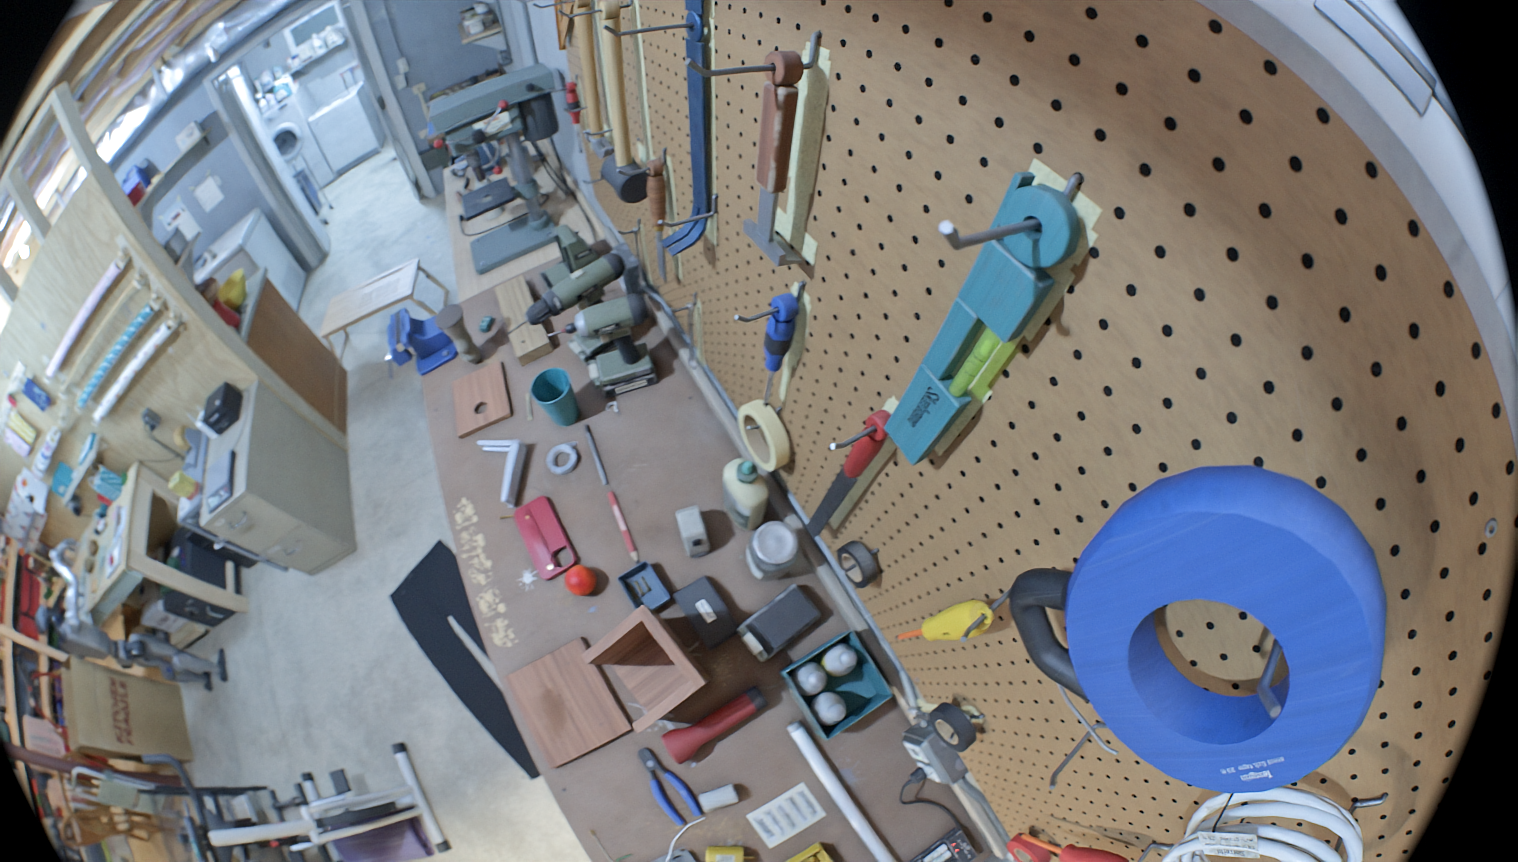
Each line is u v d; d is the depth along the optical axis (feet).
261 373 4.150
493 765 4.262
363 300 6.617
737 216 1.551
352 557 5.378
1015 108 0.506
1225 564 0.309
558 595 2.602
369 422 6.507
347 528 5.386
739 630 2.371
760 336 1.881
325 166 10.927
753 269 1.646
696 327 2.665
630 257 3.317
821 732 2.036
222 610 4.263
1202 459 0.458
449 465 2.989
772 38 0.871
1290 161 0.167
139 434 2.695
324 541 4.829
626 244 3.396
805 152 1.036
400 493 5.924
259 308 4.305
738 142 1.285
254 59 6.242
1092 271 0.541
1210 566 0.331
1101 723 0.795
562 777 2.075
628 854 1.868
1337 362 0.197
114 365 1.899
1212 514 0.320
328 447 5.612
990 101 0.537
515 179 5.078
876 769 2.138
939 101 0.623
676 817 1.971
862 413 1.421
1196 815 0.365
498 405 3.174
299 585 5.044
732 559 2.746
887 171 0.838
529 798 4.108
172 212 4.222
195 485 3.127
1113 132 0.387
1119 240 0.471
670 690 2.311
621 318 2.697
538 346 3.347
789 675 2.415
